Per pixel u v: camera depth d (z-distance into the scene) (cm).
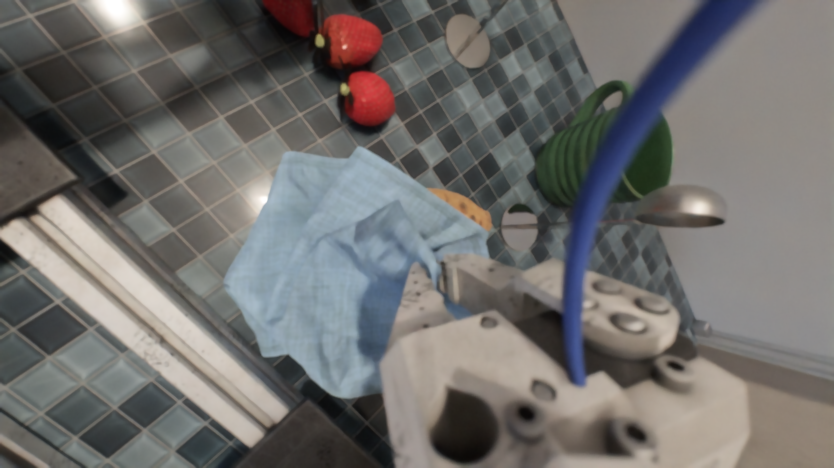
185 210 17.3
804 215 26.7
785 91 22.8
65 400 15.1
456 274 11.6
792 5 19.9
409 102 23.6
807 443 42.6
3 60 14.1
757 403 49.7
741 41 22.9
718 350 59.9
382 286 19.4
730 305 38.1
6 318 14.2
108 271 13.7
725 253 34.4
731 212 31.2
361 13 21.9
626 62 29.7
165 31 16.9
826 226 25.9
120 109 16.1
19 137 12.0
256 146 19.0
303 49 20.2
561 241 31.1
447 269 11.8
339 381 19.1
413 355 6.0
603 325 5.7
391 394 5.6
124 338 13.9
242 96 18.6
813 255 28.0
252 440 16.2
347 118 21.5
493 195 27.2
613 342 5.5
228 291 17.9
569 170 25.4
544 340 6.5
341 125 21.3
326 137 20.8
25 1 14.4
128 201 16.2
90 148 15.5
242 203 18.6
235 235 18.5
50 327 14.9
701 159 30.2
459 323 6.8
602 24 29.2
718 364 57.9
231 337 17.4
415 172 23.8
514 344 5.9
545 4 30.2
